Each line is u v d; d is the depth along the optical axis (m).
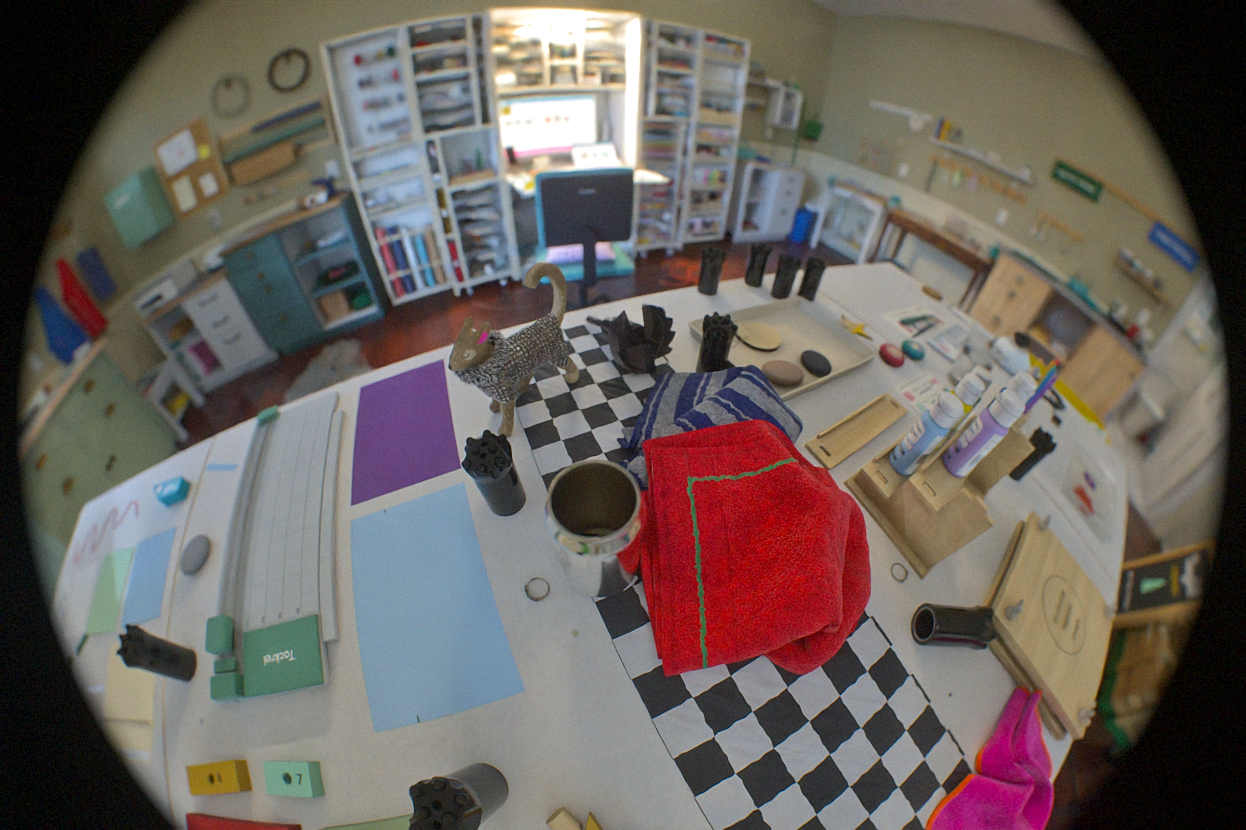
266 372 1.821
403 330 2.073
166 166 0.868
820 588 0.225
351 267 2.043
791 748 0.194
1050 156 1.106
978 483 0.341
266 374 1.806
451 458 0.376
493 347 0.333
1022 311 1.558
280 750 0.152
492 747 0.196
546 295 2.327
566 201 1.264
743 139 2.758
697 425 0.351
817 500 0.271
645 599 0.283
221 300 1.417
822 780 0.172
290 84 1.093
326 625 0.231
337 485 0.343
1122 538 0.253
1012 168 1.428
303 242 1.738
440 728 0.200
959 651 0.223
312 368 1.433
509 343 0.353
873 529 0.322
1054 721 0.132
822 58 2.253
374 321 2.171
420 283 2.132
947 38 1.246
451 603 0.272
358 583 0.272
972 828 0.100
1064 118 0.854
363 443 0.385
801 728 0.204
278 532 0.282
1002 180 1.551
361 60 1.035
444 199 1.829
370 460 0.369
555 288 0.369
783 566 0.253
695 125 2.066
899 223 2.260
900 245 2.691
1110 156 0.685
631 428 0.405
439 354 0.504
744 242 3.194
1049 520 0.250
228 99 0.901
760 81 2.182
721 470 0.319
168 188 0.960
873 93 2.133
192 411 1.557
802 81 2.420
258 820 0.099
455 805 0.118
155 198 0.891
